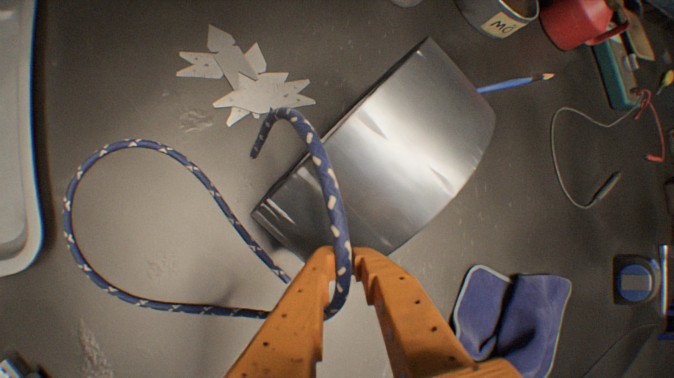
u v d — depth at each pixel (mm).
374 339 238
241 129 223
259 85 229
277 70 238
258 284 214
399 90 115
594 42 392
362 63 267
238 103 221
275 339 74
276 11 245
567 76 396
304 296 87
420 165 118
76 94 181
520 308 265
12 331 145
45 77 173
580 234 356
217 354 196
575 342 333
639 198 451
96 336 168
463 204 286
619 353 381
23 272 154
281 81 236
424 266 262
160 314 187
